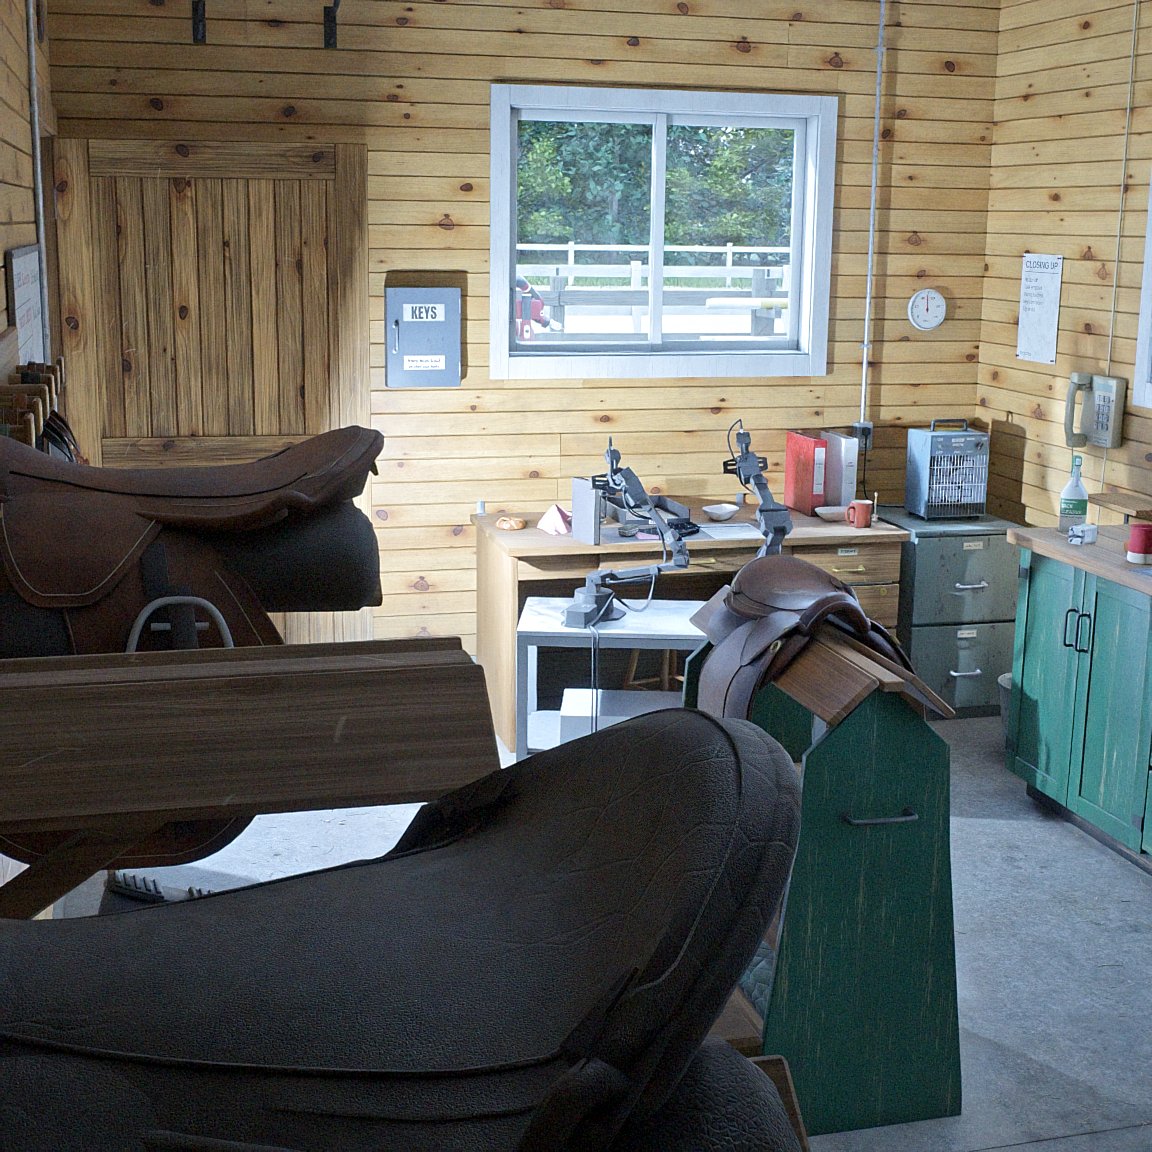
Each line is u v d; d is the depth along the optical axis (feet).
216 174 18.167
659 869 2.135
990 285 21.349
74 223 17.939
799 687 10.806
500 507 20.471
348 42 18.827
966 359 21.695
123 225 18.085
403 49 19.002
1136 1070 11.972
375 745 4.102
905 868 10.790
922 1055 11.142
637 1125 1.912
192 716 4.055
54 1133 1.888
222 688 4.119
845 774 10.523
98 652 5.681
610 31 19.575
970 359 21.710
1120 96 18.324
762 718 12.918
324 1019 2.034
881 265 21.103
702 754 2.261
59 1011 2.028
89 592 5.696
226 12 18.418
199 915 2.278
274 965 2.130
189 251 18.302
